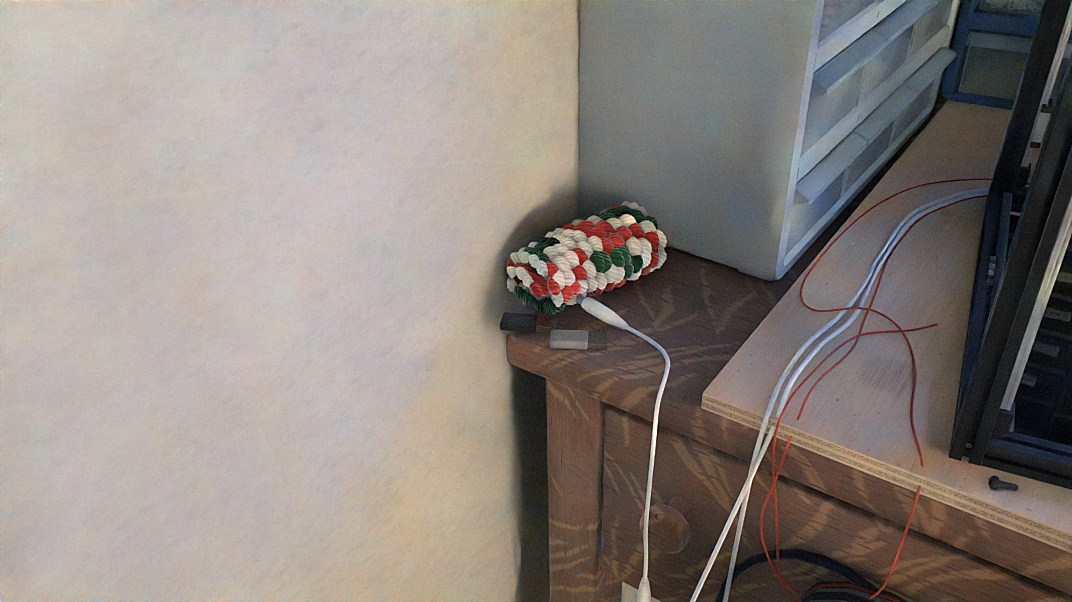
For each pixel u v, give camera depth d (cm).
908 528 50.7
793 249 64.6
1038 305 41.6
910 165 75.6
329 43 44.6
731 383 52.4
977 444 46.0
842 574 52.5
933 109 88.3
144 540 44.5
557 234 61.8
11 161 33.8
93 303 38.2
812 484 50.0
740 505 56.6
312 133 45.5
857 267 62.6
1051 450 45.7
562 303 59.8
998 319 42.3
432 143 53.5
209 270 42.7
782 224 60.2
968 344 52.6
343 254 50.0
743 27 55.5
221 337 44.5
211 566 48.8
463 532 71.0
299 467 52.3
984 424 45.3
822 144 61.8
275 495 51.4
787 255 63.9
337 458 55.0
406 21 48.6
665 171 63.6
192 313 42.6
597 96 64.1
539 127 62.6
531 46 58.9
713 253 64.5
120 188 37.7
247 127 42.0
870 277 61.3
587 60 63.2
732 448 52.1
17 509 38.3
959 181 73.0
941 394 51.3
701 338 58.2
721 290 62.8
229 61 40.2
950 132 80.9
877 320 57.4
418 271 56.1
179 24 37.7
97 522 41.8
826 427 49.2
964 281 60.9
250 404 47.6
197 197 40.9
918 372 53.0
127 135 37.2
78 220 36.6
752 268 63.0
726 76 57.6
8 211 34.2
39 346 36.9
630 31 60.1
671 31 58.4
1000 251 61.1
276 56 42.2
